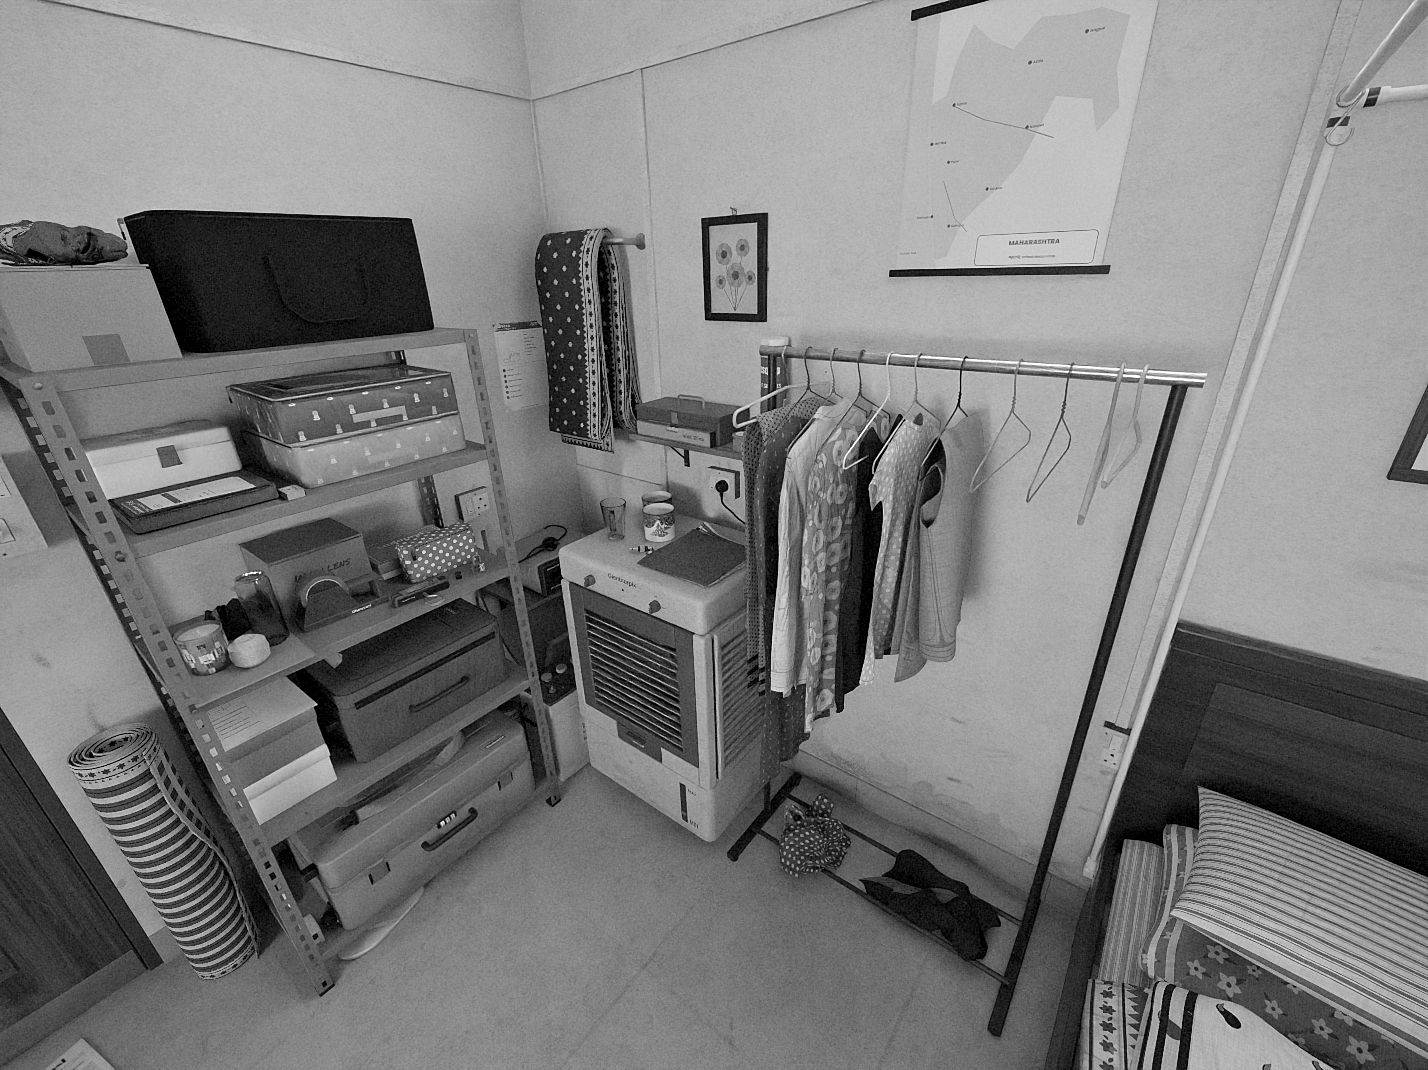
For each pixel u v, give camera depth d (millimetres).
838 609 1491
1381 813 1179
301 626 1467
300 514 1701
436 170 1772
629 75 1702
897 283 1449
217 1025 1548
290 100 1474
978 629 1624
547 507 2381
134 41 1254
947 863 1901
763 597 1438
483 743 1906
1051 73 1141
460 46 1745
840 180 1449
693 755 1789
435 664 1700
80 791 1466
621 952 1684
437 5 1674
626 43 1674
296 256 1255
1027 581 1500
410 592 1573
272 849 1855
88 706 1441
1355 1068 952
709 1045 1477
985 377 1400
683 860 1938
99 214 1272
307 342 1308
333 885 1565
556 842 2013
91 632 1414
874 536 1406
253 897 1836
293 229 1242
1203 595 1283
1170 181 1097
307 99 1499
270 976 1653
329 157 1562
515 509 2265
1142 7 1039
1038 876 1473
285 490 1302
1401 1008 892
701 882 1867
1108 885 1418
